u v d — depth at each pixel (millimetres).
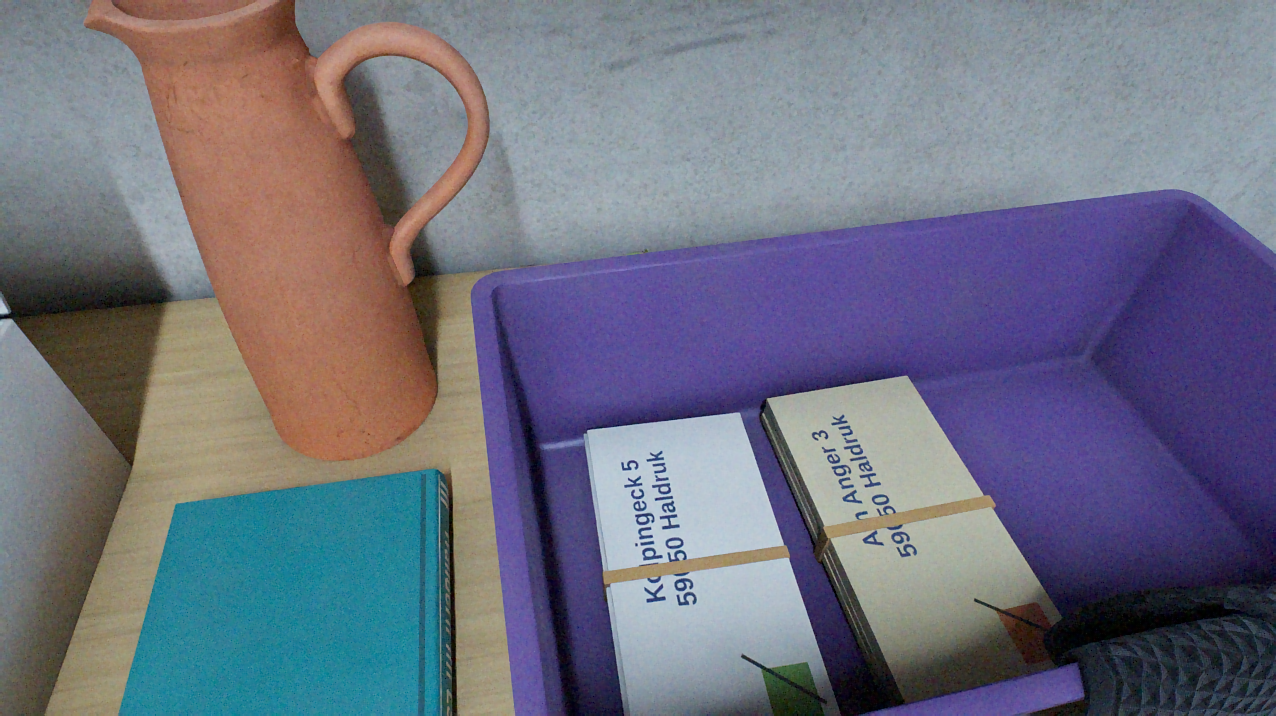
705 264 443
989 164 693
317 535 440
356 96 539
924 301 507
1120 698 270
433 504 456
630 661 398
